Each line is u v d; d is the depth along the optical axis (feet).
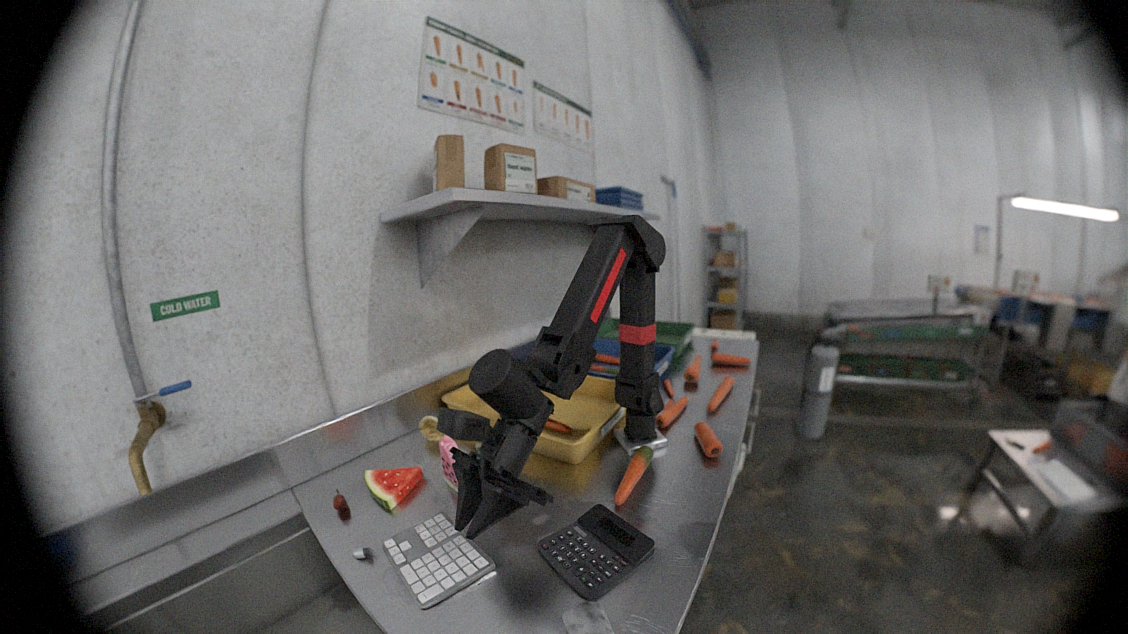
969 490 2.809
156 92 0.583
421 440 2.189
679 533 1.318
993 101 5.933
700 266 11.379
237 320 1.235
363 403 2.014
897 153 9.756
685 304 9.625
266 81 1.127
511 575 1.116
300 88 1.337
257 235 1.311
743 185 14.293
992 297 5.326
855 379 7.985
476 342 2.994
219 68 0.846
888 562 2.487
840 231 12.212
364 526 1.271
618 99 5.250
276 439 1.412
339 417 1.798
